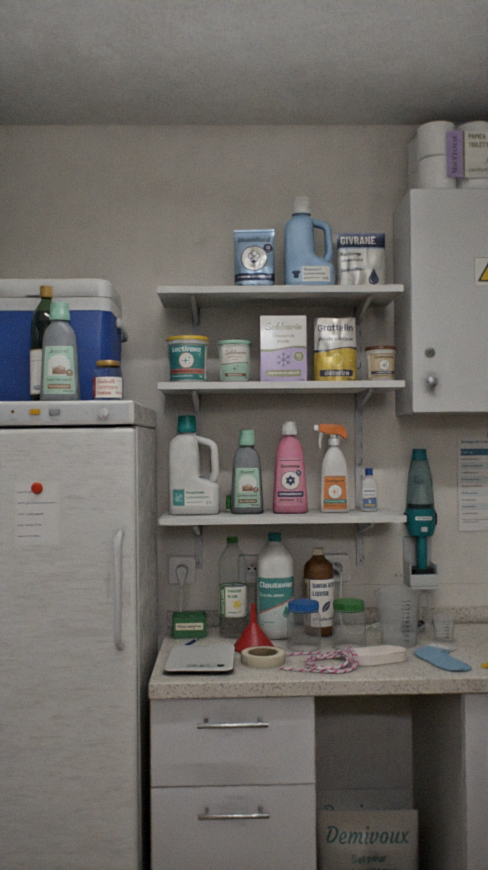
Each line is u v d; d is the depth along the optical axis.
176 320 2.374
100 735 1.755
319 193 2.390
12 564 1.755
